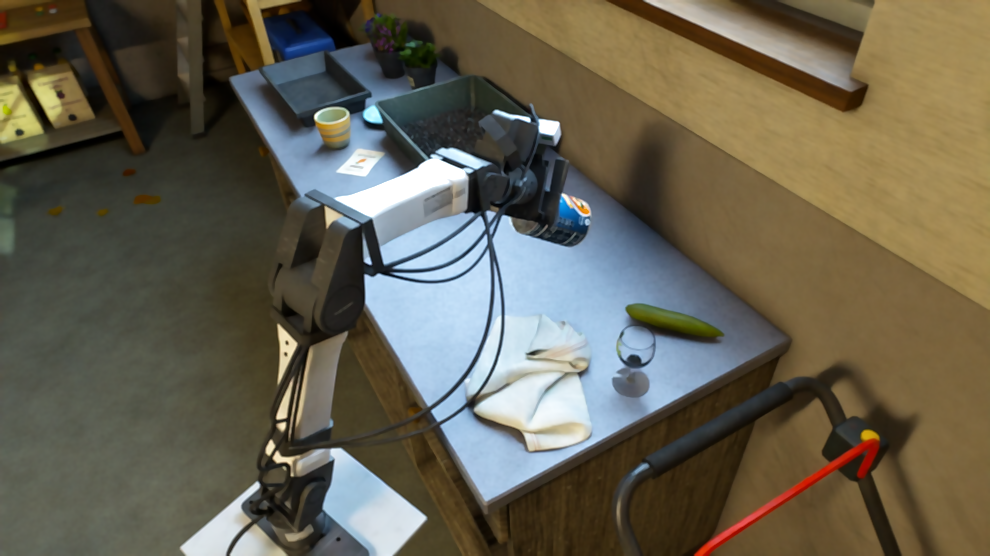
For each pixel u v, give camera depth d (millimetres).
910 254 900
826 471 791
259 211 2980
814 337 1109
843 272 1007
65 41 3511
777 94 998
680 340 1164
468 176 793
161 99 3886
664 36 1169
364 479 942
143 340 2399
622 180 1446
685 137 1213
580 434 1017
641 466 823
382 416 2096
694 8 1093
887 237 921
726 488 1492
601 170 1507
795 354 1165
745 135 1085
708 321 1195
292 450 754
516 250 1372
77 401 2199
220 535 888
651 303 1237
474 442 1024
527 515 1057
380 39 1938
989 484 920
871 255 953
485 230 862
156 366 2301
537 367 1087
